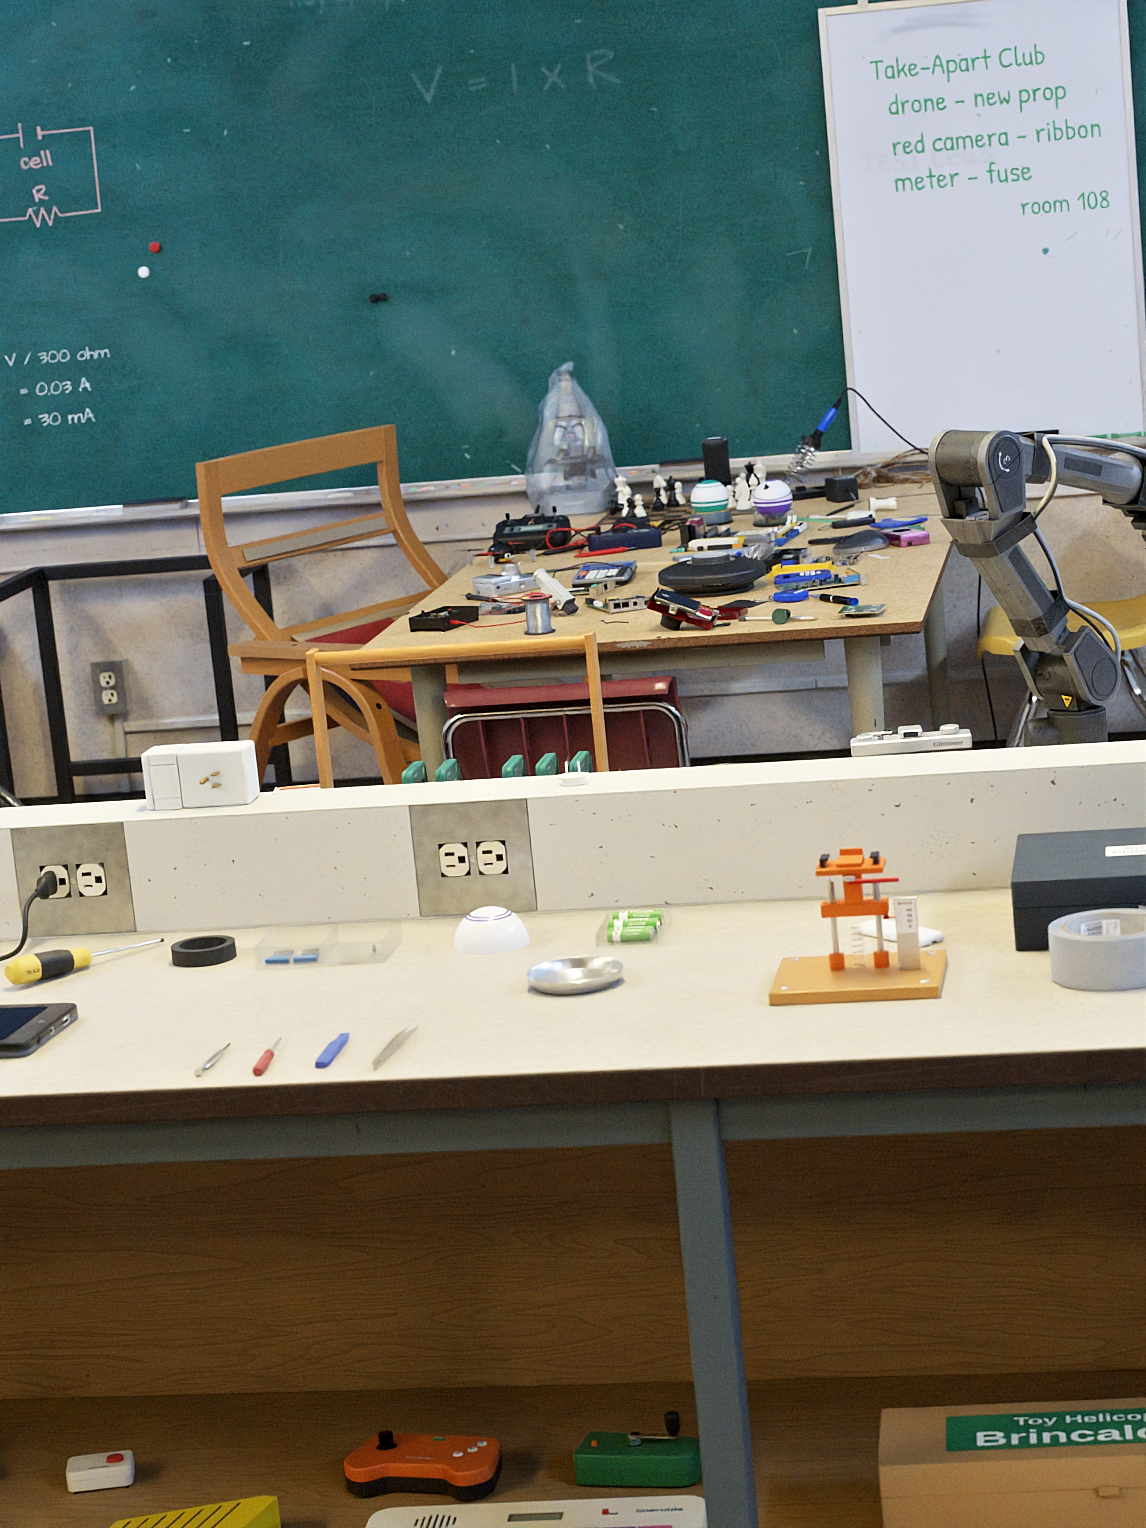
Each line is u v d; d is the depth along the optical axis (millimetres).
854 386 6847
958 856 3264
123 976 3253
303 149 6948
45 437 7171
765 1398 3406
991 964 2997
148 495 7161
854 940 3125
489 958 3188
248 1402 3529
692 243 6858
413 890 3363
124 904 3417
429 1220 3478
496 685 6619
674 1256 3442
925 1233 3392
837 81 6726
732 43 6760
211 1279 3533
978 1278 3393
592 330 6929
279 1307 3527
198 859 3393
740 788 3285
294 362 7047
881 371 6834
